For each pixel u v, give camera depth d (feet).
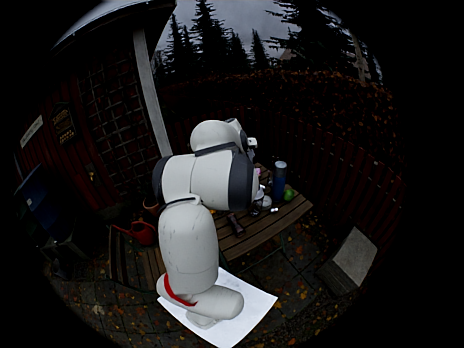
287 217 2.525
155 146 5.935
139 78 4.370
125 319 2.267
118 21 2.525
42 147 3.272
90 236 5.138
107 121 4.456
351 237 2.470
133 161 5.572
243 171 0.810
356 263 1.762
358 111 3.003
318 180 4.137
